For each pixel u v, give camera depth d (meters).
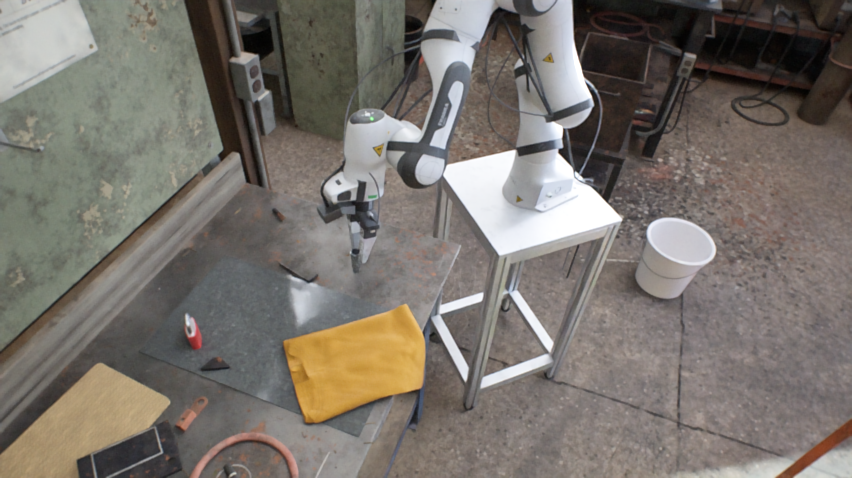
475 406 1.984
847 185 3.052
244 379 1.065
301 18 2.693
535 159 1.406
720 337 2.258
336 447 0.980
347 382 1.059
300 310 1.191
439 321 2.078
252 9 2.859
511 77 3.761
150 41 1.070
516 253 1.397
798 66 3.795
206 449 0.966
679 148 3.235
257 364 1.091
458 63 1.011
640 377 2.103
